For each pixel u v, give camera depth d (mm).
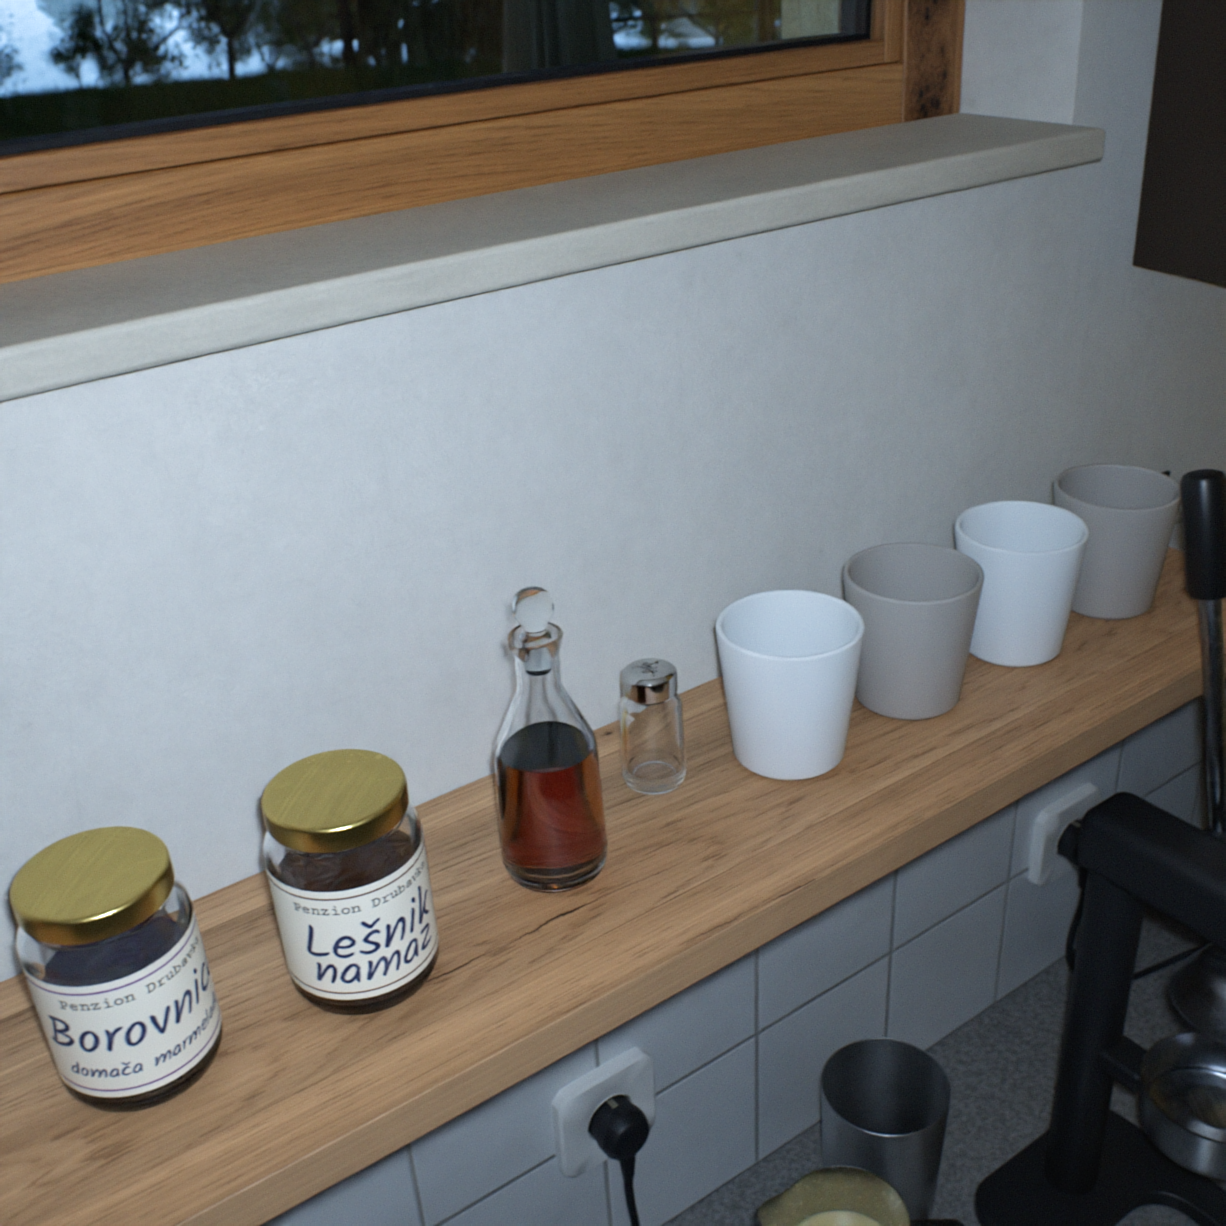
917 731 836
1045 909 1280
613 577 824
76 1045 572
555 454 765
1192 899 862
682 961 673
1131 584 929
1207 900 852
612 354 764
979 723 841
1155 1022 1255
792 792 786
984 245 915
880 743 827
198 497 649
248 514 668
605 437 782
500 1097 915
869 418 908
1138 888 897
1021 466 1028
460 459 729
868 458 922
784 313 830
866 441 915
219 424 642
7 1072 619
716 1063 1050
